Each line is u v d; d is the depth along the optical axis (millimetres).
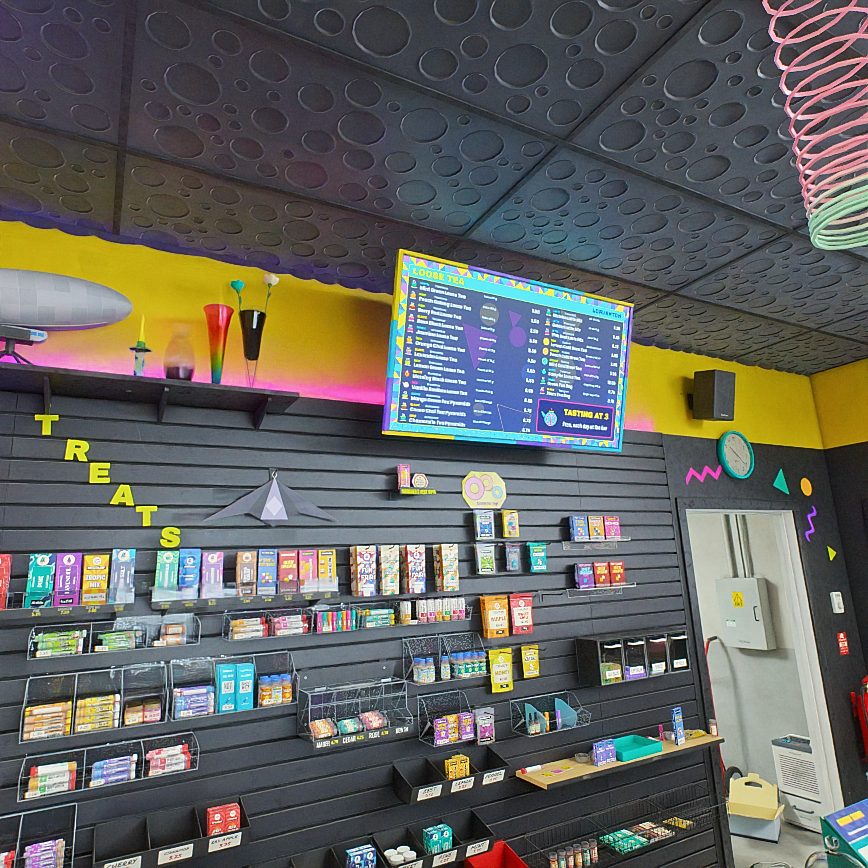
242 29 1470
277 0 1404
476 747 2549
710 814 3087
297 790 2184
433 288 2406
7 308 1890
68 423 2089
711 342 3736
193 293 2416
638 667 2873
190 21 1443
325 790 2229
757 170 2095
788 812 4089
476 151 1942
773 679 4564
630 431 3417
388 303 2849
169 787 2000
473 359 2508
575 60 1605
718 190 2198
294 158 1930
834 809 3663
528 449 3056
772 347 3879
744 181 2160
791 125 1122
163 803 1982
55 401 2084
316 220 2269
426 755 2447
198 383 2083
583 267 2719
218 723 2109
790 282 2963
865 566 4073
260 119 1765
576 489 3131
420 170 2015
